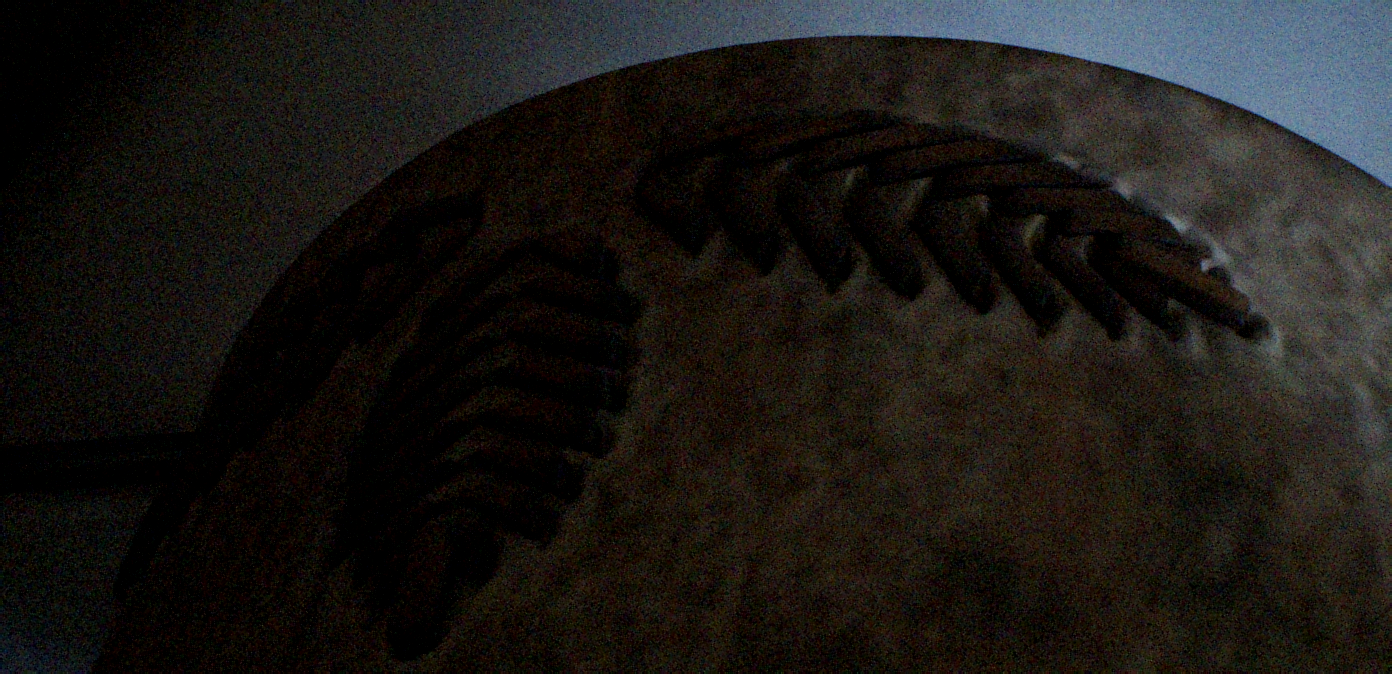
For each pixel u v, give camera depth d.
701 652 0.112
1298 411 0.130
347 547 0.125
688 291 0.132
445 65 0.245
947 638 0.112
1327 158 0.147
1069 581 0.116
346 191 0.235
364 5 0.259
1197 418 0.127
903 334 0.128
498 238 0.143
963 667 0.111
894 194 0.137
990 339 0.128
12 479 0.221
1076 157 0.140
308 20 0.261
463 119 0.239
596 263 0.136
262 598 0.126
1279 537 0.122
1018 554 0.117
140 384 0.227
